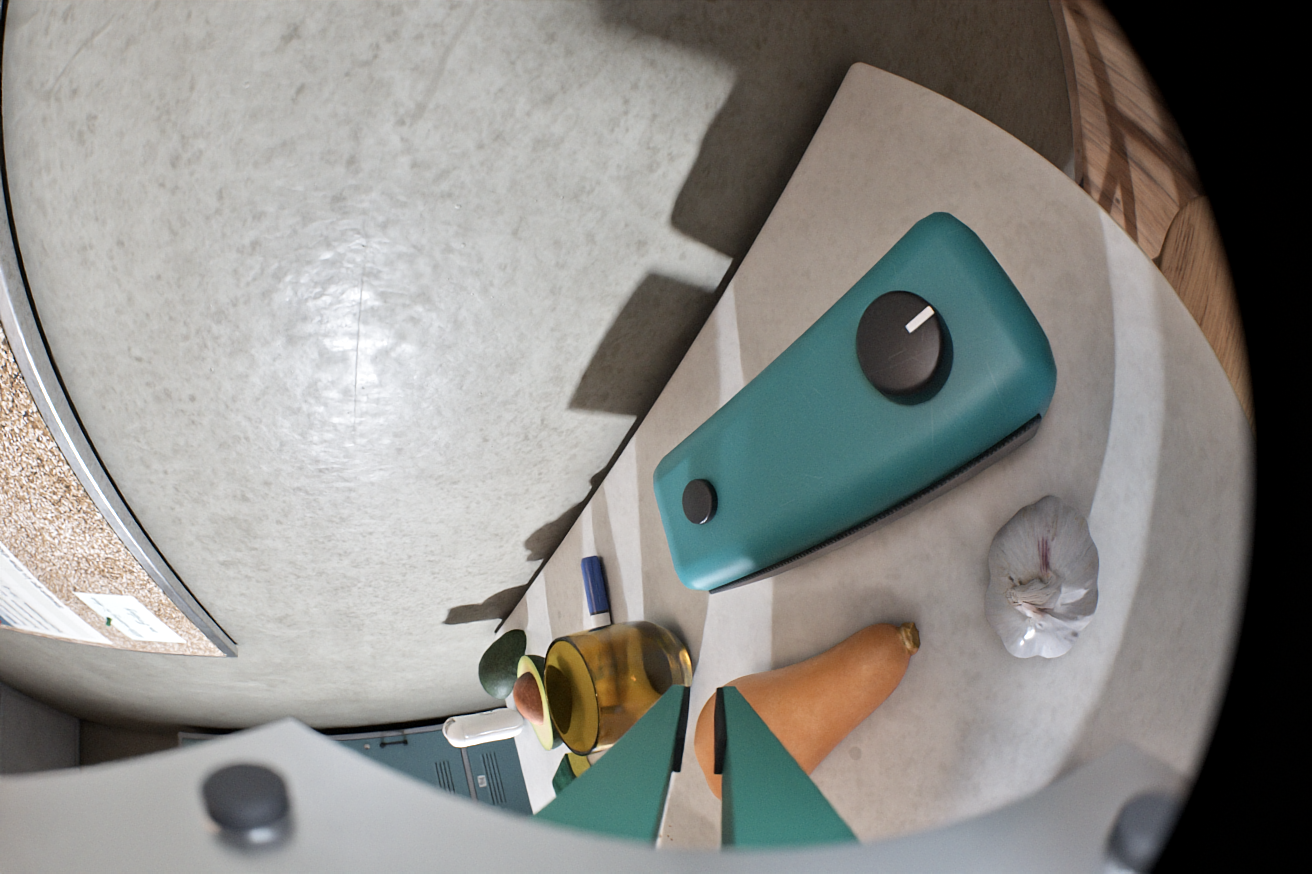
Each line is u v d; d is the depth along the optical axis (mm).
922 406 76
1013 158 54
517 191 167
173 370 172
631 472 325
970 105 112
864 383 92
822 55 115
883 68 112
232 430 219
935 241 64
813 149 151
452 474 317
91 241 98
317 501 297
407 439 274
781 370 121
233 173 116
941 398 70
